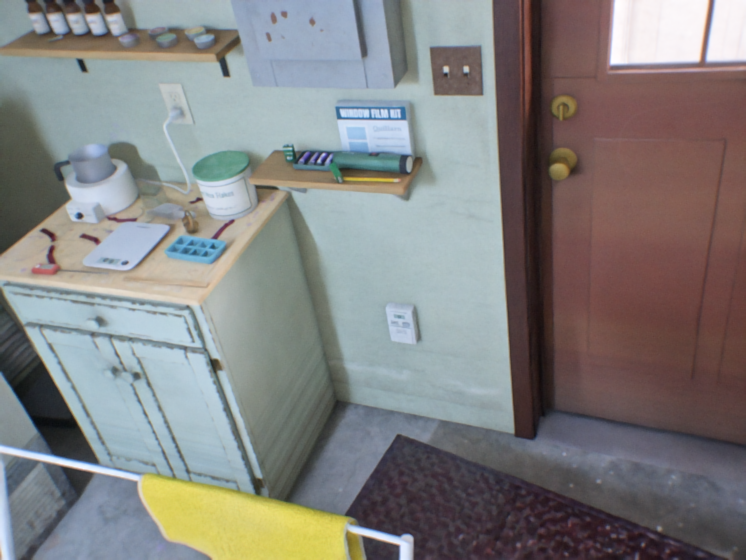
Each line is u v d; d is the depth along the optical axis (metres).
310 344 2.344
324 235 2.151
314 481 2.350
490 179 1.839
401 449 2.169
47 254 1.988
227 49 1.767
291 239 2.156
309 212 2.118
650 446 2.263
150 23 1.924
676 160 1.767
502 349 2.175
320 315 2.369
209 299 1.804
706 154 1.736
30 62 2.151
